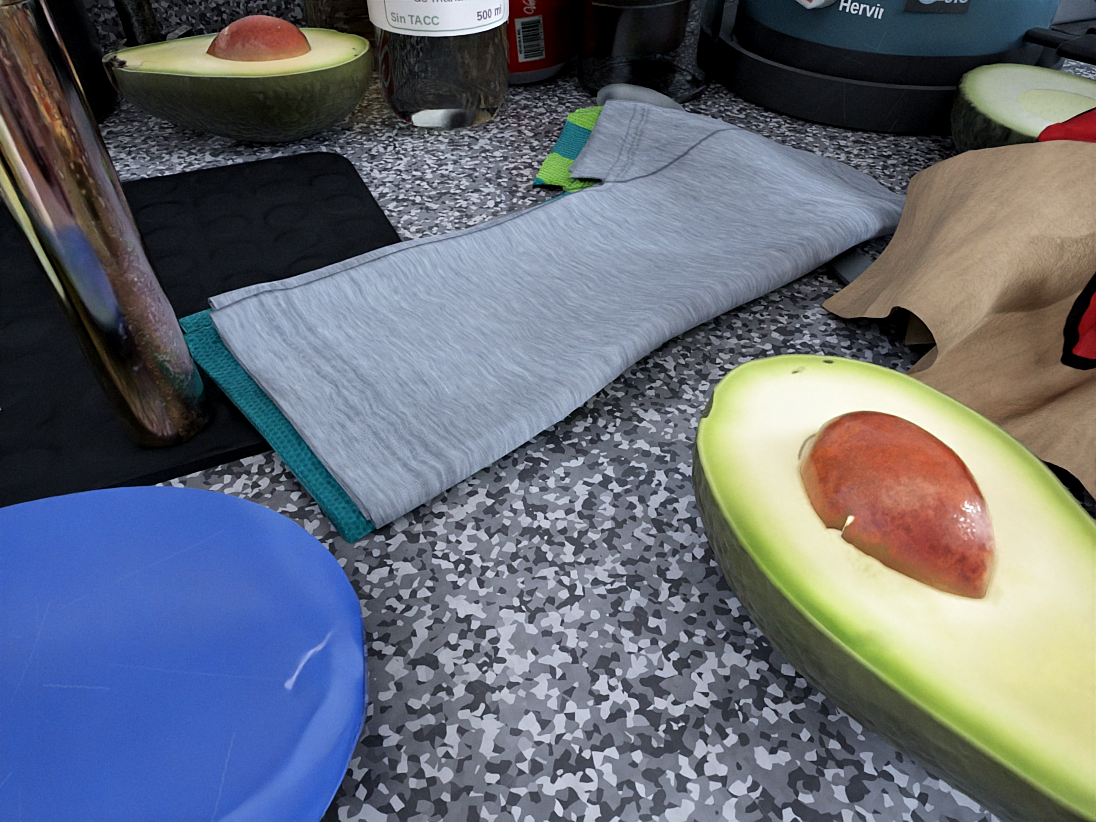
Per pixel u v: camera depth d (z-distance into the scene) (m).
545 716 0.152
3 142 0.144
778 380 0.172
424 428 0.198
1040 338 0.218
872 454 0.137
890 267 0.243
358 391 0.205
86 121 0.152
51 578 0.157
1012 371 0.223
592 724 0.150
